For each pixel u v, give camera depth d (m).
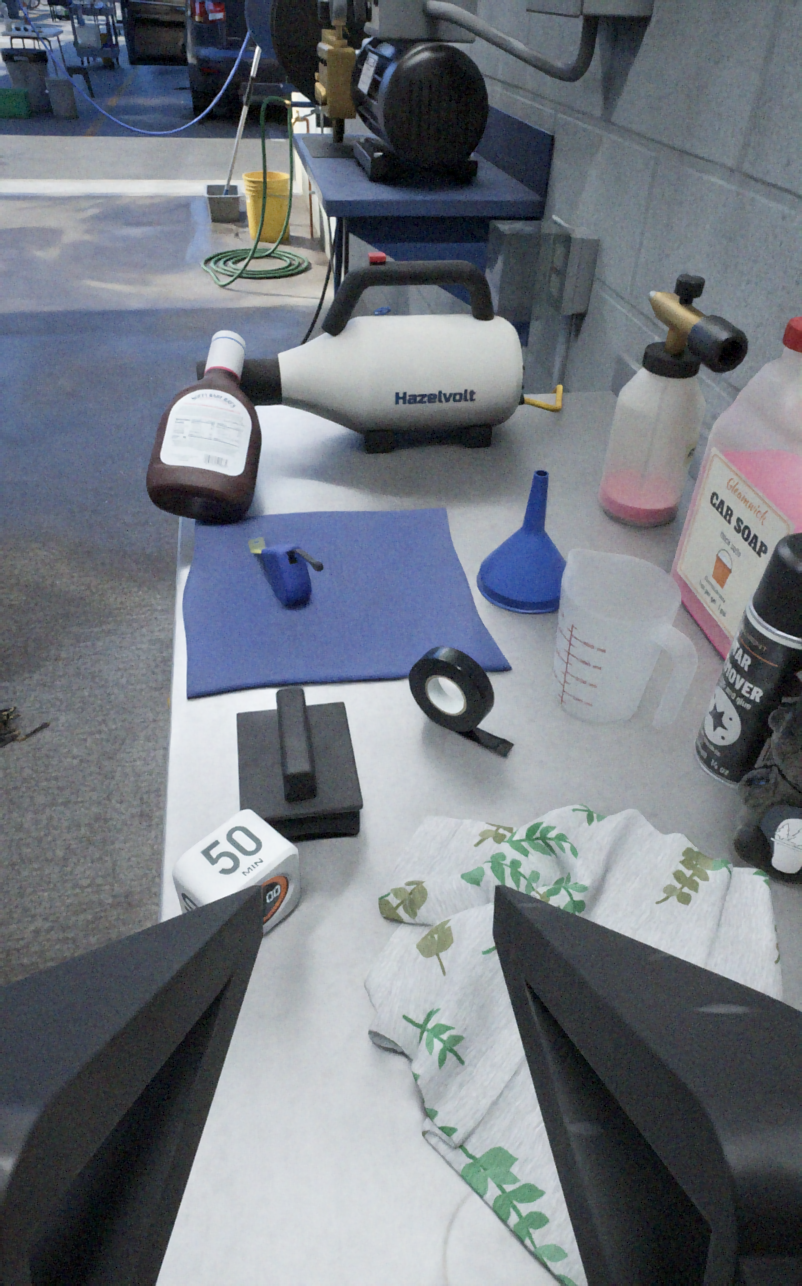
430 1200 0.403
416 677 0.645
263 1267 0.380
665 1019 0.082
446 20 1.247
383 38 1.359
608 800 0.607
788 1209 0.061
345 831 0.566
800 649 0.529
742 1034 0.078
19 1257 0.062
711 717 0.613
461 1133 0.417
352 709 0.673
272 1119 0.429
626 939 0.107
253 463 0.871
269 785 0.558
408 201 1.397
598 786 0.617
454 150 1.391
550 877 0.532
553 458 1.041
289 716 0.569
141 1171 0.095
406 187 1.470
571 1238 0.388
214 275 4.569
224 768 0.618
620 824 0.563
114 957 0.098
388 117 1.350
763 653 0.546
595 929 0.111
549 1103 0.108
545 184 1.422
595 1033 0.090
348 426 1.019
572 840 0.545
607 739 0.656
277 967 0.495
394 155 1.723
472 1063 0.443
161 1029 0.090
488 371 0.980
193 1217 0.394
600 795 0.611
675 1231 0.091
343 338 0.965
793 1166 0.062
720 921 0.523
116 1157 0.096
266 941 0.509
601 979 0.093
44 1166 0.065
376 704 0.678
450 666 0.616
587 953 0.102
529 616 0.780
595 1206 0.093
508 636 0.755
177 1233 0.389
